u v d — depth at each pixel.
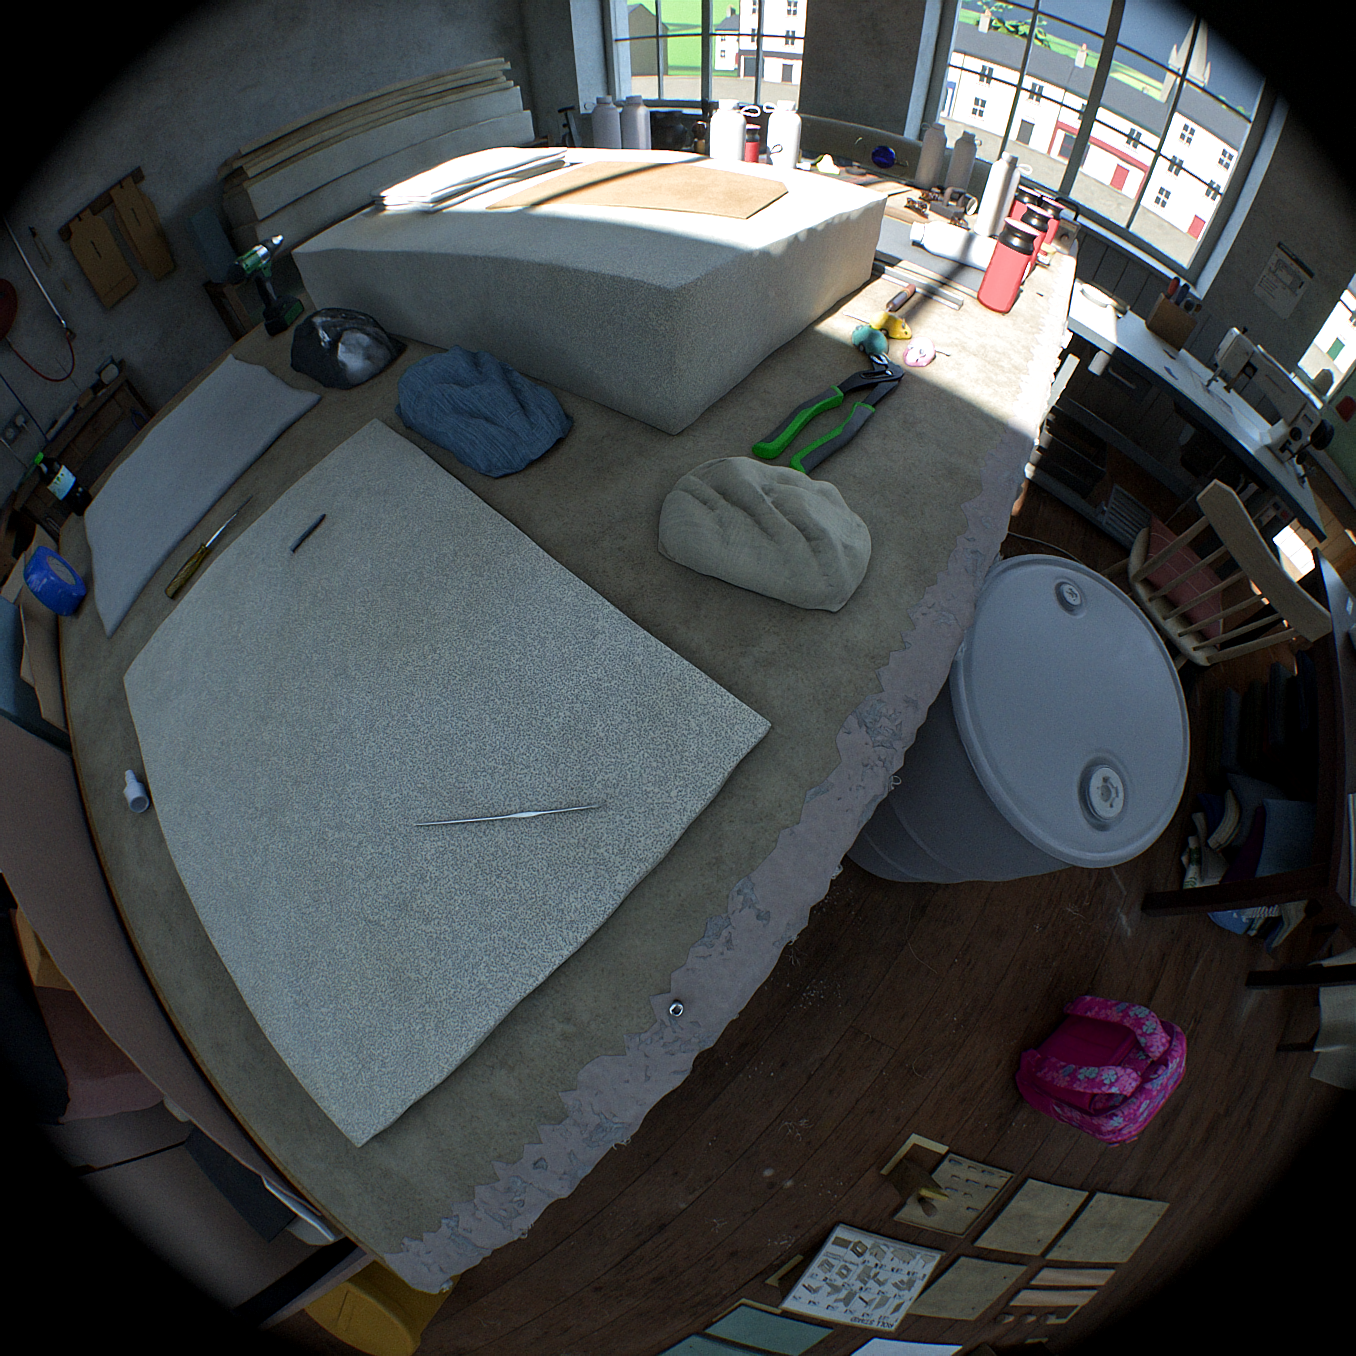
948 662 0.416
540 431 0.502
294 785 0.340
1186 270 1.095
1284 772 0.863
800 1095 0.879
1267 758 0.921
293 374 0.673
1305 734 0.742
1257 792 0.851
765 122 1.417
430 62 1.300
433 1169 0.223
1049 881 1.077
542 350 0.539
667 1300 0.555
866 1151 0.788
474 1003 0.277
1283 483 0.761
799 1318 0.494
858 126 1.270
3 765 0.207
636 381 0.498
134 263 0.912
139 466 0.603
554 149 0.619
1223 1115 0.531
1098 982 0.923
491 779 0.350
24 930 0.164
